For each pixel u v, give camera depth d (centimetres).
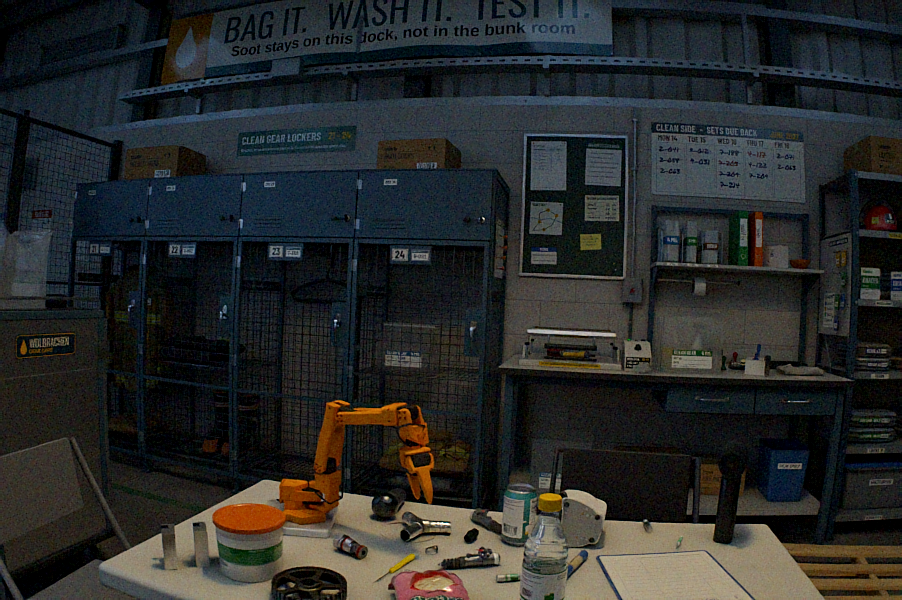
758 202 326.1
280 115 385.2
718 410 262.9
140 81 415.0
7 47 474.3
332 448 116.1
